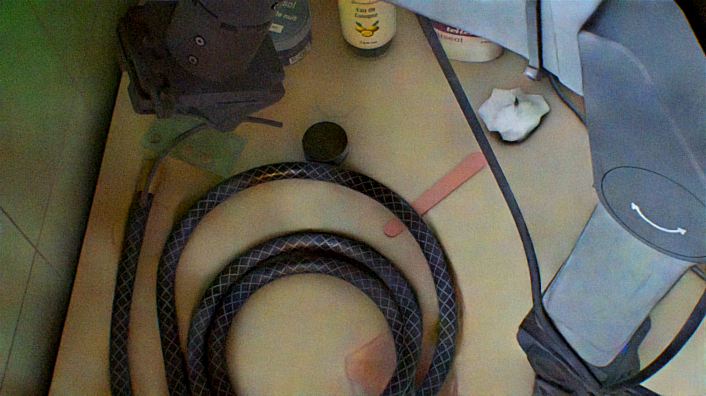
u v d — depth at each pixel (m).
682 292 0.773
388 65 0.887
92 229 0.826
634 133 0.362
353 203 0.825
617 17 0.337
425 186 0.828
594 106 0.365
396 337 0.754
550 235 0.802
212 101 0.612
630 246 0.471
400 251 0.802
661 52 0.335
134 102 0.610
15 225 0.715
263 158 0.849
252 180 0.826
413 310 0.751
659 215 0.394
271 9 0.564
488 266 0.792
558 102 0.860
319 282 0.793
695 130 0.350
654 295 0.500
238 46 0.583
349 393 0.750
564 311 0.580
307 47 0.890
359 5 0.815
